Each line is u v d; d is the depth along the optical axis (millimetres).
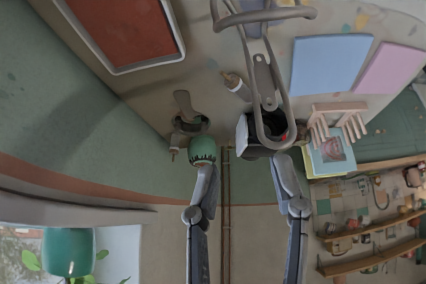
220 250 1302
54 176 155
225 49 193
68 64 173
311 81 223
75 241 171
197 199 88
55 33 140
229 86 228
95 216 186
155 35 158
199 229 75
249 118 317
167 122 377
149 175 389
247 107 317
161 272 367
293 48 178
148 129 400
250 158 388
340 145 330
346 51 159
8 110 96
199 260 61
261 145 306
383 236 989
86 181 207
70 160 183
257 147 313
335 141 337
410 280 629
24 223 90
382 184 1183
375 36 130
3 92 87
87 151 215
